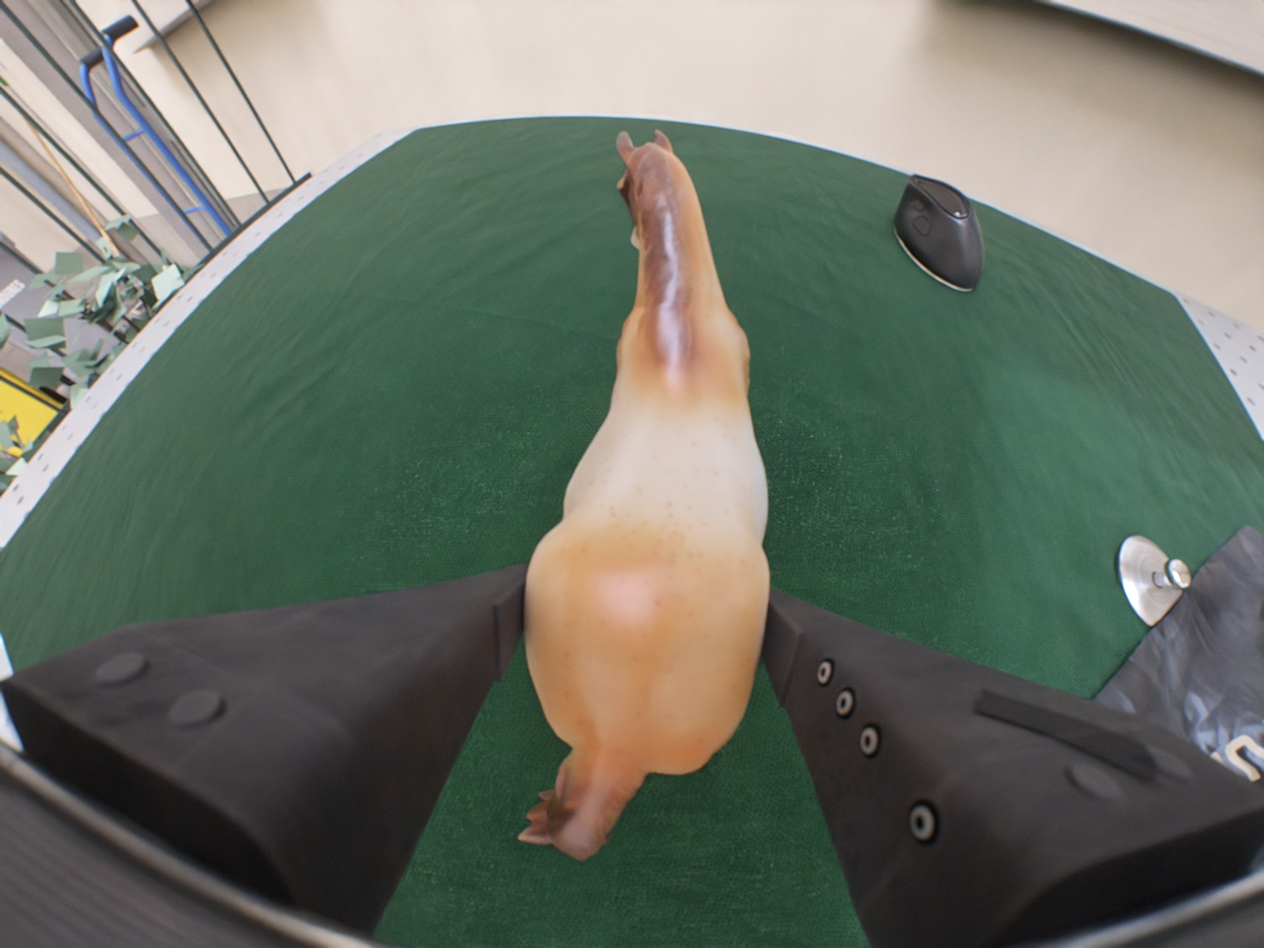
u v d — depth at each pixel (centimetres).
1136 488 20.1
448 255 34.1
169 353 34.3
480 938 12.2
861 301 28.8
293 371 29.1
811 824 14.4
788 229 33.4
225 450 25.9
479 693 6.3
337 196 47.3
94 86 88.5
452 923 12.5
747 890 13.1
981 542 19.7
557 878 13.8
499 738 17.1
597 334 27.7
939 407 24.1
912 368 25.6
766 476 22.5
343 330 30.7
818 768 5.2
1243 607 14.3
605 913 13.0
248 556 21.6
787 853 13.8
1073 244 36.1
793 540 20.8
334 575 20.9
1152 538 18.2
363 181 48.6
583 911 13.0
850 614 18.8
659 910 13.0
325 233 41.2
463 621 6.0
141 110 104.9
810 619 7.4
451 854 14.2
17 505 25.6
